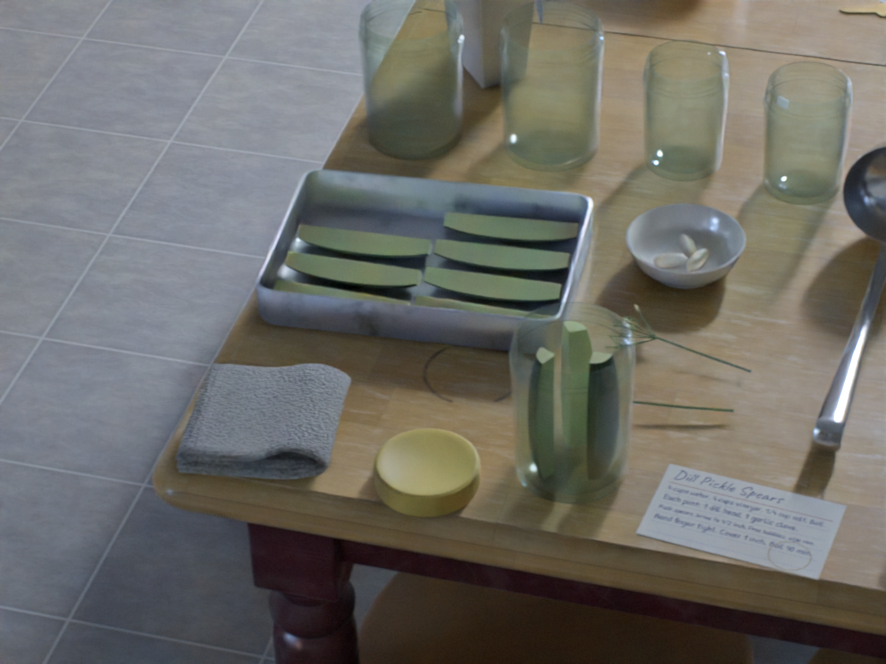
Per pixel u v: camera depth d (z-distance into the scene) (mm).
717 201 1942
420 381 1777
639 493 1675
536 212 1914
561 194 1898
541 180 1973
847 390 1720
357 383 1778
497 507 1669
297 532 1772
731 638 1980
